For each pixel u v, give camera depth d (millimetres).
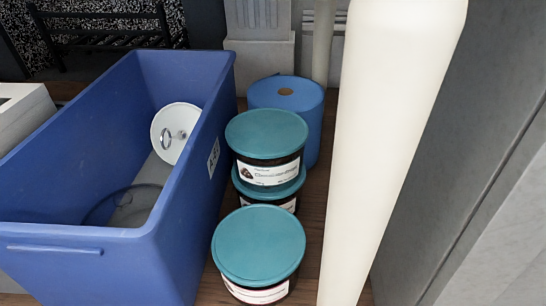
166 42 1152
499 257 256
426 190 338
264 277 466
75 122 570
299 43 1091
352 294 319
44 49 1290
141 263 392
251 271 473
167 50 764
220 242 514
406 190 400
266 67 1026
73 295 469
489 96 232
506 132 212
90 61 1359
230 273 469
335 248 274
